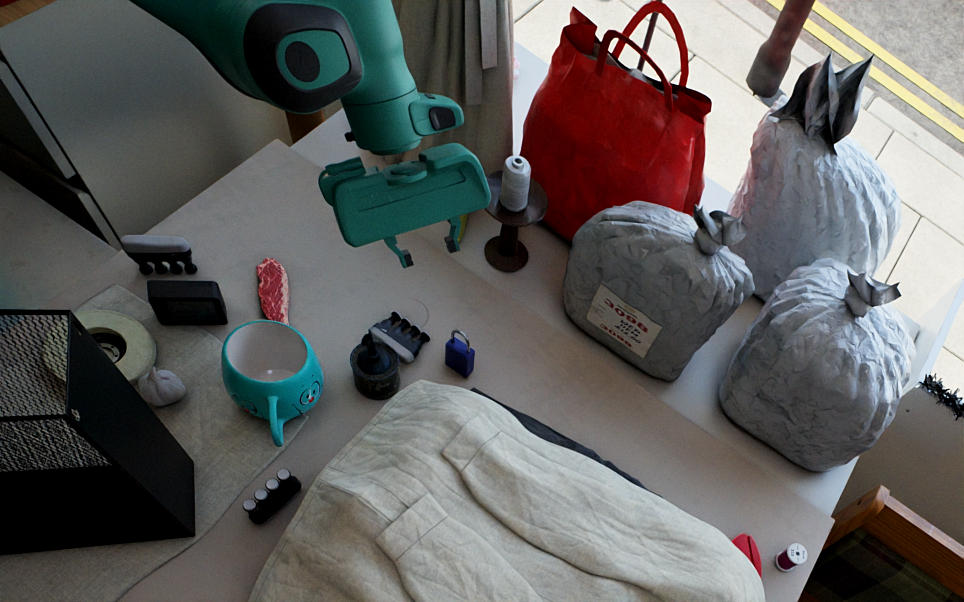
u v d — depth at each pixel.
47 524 0.745
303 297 1.007
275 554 0.789
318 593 0.763
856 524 1.161
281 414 0.884
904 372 1.017
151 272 0.953
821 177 1.054
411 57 0.982
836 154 1.059
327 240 1.050
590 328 1.126
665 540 0.852
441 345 1.042
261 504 0.858
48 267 0.977
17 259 0.969
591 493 0.848
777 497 1.115
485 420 0.836
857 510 1.154
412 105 0.740
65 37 0.931
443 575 0.762
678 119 0.980
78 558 0.814
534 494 0.827
